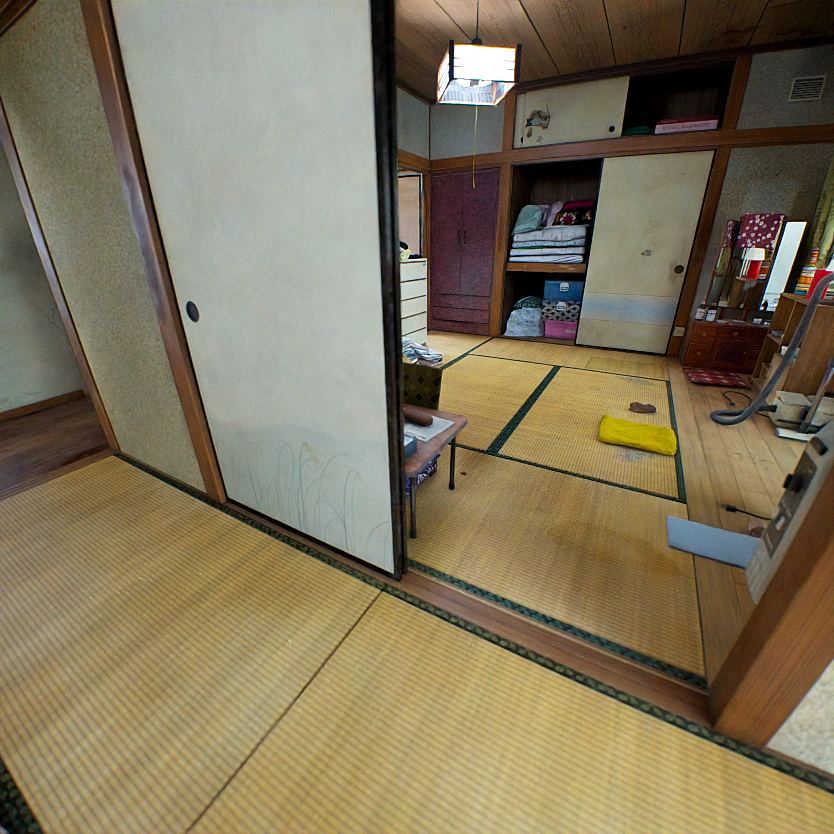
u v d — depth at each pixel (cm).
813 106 256.8
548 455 194.1
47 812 68.2
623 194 336.1
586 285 379.3
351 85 70.9
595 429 220.8
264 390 119.6
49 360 256.6
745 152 285.1
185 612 111.2
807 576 61.2
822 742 70.8
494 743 80.6
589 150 333.4
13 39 118.2
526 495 163.4
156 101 97.3
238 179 93.3
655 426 220.6
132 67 97.1
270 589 119.2
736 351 308.9
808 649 65.0
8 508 156.1
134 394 167.1
